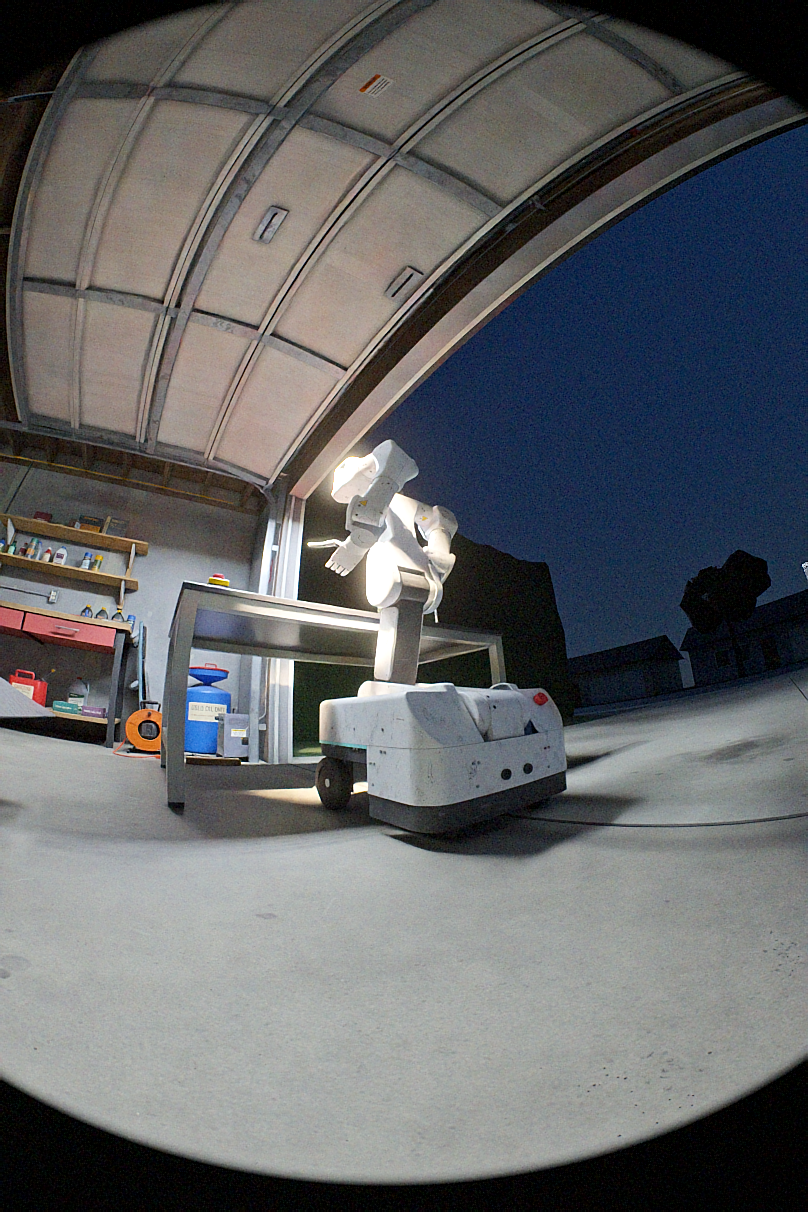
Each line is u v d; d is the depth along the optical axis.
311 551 5.236
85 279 0.928
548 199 0.852
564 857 0.460
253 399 1.995
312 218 0.948
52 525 2.186
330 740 0.974
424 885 0.424
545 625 7.960
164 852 0.465
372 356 1.828
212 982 0.151
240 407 2.056
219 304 1.338
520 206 0.798
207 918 0.276
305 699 4.466
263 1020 0.110
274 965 0.200
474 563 7.296
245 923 0.281
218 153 0.525
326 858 0.546
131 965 0.140
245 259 1.113
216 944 0.221
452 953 0.231
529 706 0.876
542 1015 0.107
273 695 2.150
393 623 1.211
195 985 0.140
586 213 0.749
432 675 5.739
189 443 2.326
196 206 0.772
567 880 0.371
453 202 0.850
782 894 0.131
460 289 1.313
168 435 2.213
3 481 2.154
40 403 1.640
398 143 0.571
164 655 2.633
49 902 0.188
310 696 4.540
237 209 0.807
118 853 0.406
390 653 1.188
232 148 0.516
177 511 3.127
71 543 2.452
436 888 0.410
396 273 1.223
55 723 1.921
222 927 0.261
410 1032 0.107
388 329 1.483
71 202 0.495
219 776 1.373
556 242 0.928
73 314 1.096
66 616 1.836
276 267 1.186
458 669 6.068
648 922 0.204
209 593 1.091
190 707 2.260
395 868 0.500
